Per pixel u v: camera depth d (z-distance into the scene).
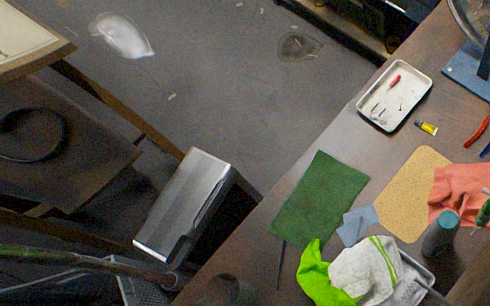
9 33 1.231
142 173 2.009
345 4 2.037
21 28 1.237
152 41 2.193
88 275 1.539
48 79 2.122
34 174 1.676
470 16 1.059
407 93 1.140
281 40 2.193
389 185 1.072
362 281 0.962
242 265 1.026
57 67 1.374
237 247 1.037
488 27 1.164
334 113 2.080
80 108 1.749
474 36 1.087
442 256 1.027
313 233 1.039
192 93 2.118
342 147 1.103
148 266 1.686
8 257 0.629
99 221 1.950
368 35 2.005
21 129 1.719
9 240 1.928
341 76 2.132
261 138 2.049
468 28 1.078
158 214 1.464
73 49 1.248
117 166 1.688
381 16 1.864
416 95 1.138
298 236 1.040
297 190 1.070
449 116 1.123
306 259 1.011
